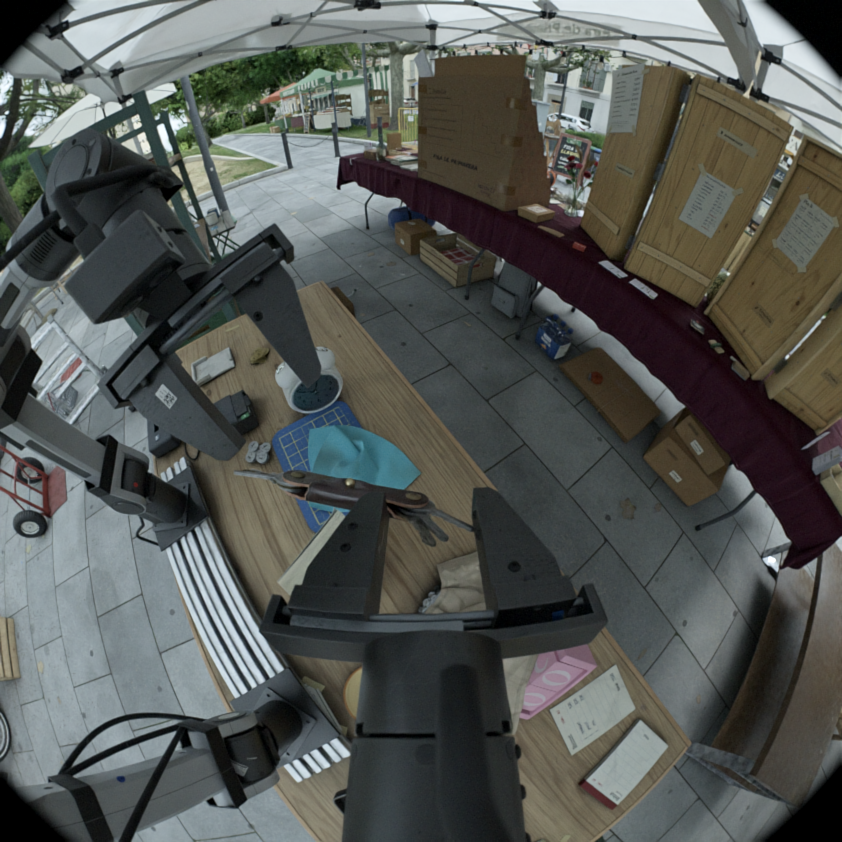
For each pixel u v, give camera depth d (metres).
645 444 1.404
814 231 0.332
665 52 0.637
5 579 0.786
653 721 0.282
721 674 0.717
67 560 0.980
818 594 0.485
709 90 0.327
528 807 0.229
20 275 0.093
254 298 0.155
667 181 0.654
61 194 0.052
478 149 1.125
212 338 0.768
